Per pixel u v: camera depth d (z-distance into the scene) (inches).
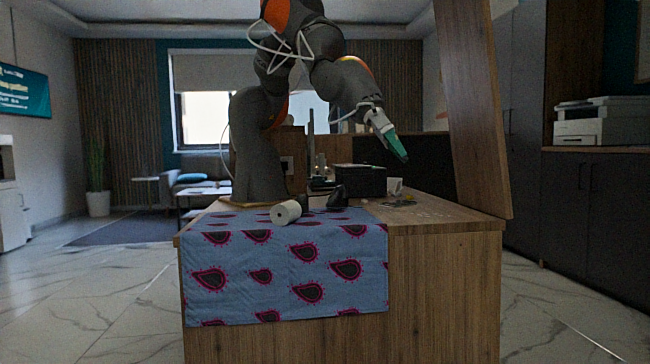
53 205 198.66
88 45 223.77
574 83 108.51
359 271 40.68
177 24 217.83
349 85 38.59
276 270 39.66
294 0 45.24
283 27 45.32
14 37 173.12
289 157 67.90
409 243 41.23
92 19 209.05
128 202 234.84
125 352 71.86
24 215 158.99
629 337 72.61
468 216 44.70
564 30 106.66
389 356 42.24
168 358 69.45
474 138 46.10
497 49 129.82
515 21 119.42
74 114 222.01
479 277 42.54
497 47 129.77
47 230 182.78
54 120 202.26
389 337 42.03
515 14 119.29
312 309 40.51
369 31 224.87
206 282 39.00
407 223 41.76
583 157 94.35
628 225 82.65
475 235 42.00
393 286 41.50
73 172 218.70
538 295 93.00
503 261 119.39
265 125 58.91
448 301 42.40
